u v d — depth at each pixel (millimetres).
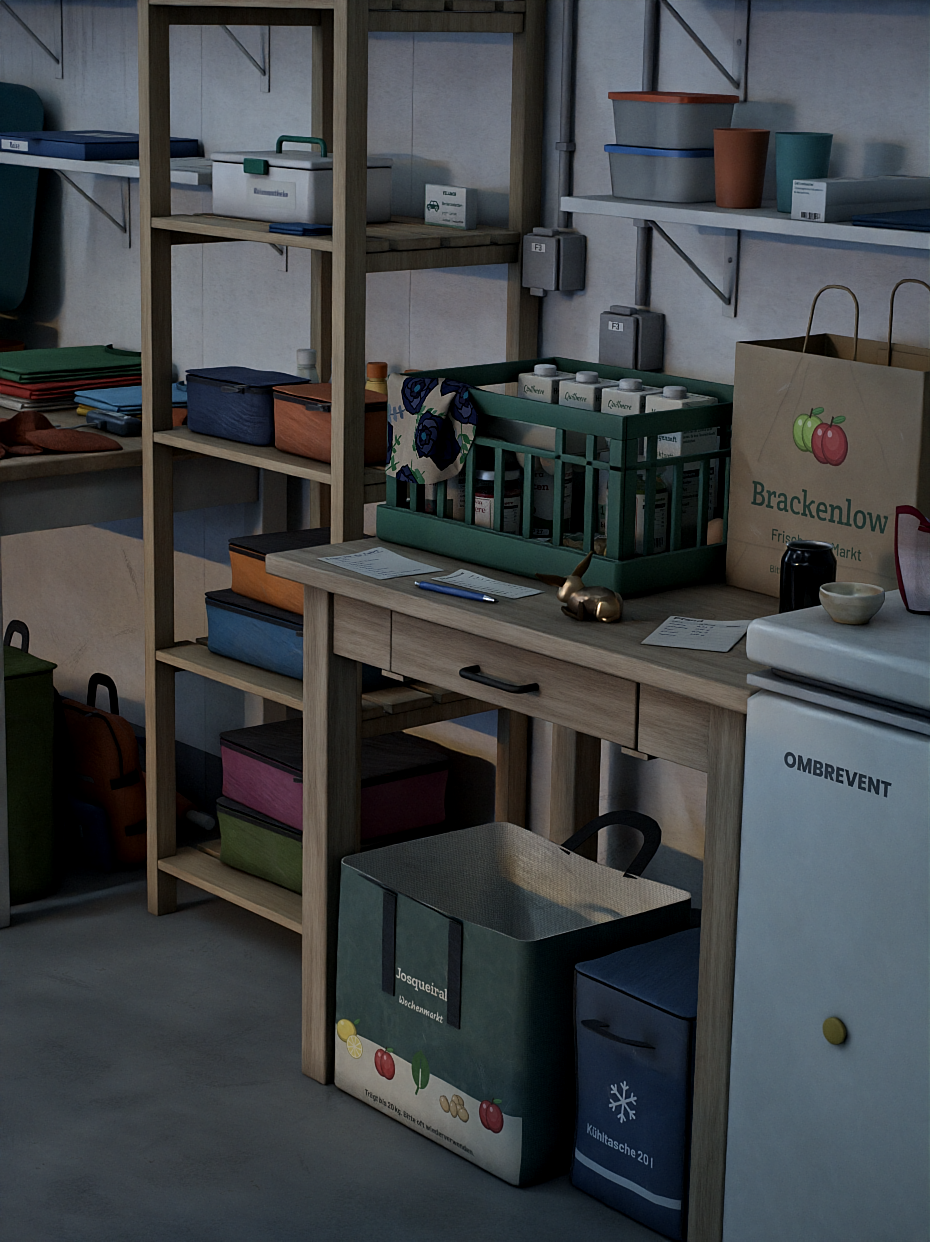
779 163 3302
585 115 3802
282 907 4050
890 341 3298
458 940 3340
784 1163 2821
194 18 4001
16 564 5228
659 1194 3184
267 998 3945
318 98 4193
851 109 3420
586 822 3884
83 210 4856
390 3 3626
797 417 3217
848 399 3146
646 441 3514
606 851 3998
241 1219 3231
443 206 3932
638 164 3734
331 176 3894
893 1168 2699
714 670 2930
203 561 4720
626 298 3791
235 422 3986
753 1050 2833
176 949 4140
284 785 4079
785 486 3252
